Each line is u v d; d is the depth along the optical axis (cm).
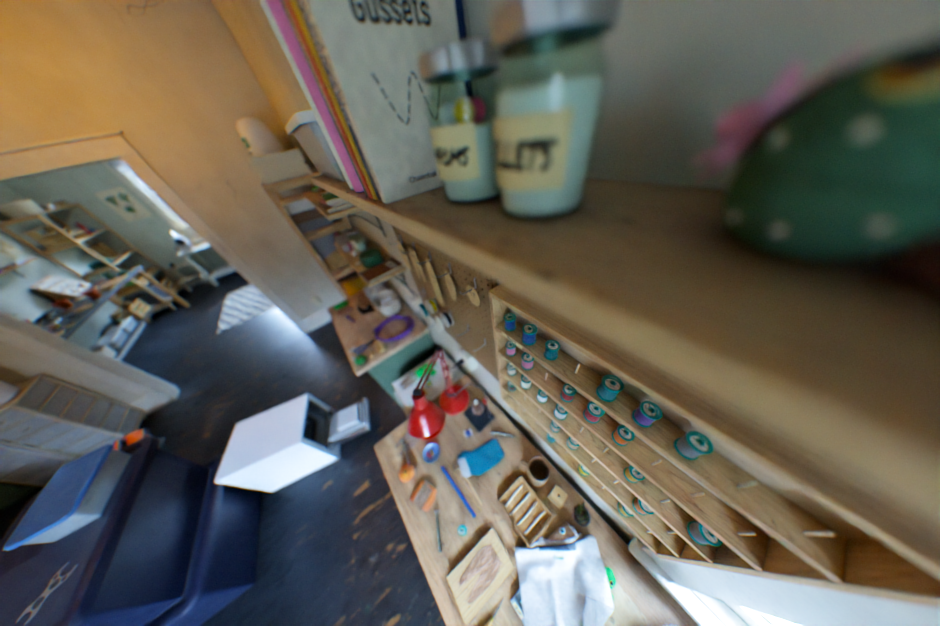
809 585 24.1
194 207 184.8
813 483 19.4
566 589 66.5
